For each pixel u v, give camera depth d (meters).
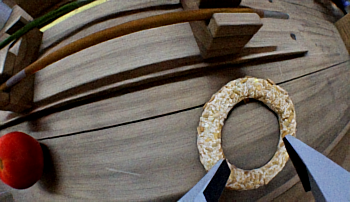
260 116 0.115
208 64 0.111
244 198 0.098
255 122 0.114
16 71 0.077
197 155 0.107
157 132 0.111
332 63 0.136
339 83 0.129
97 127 0.109
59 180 0.095
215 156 0.092
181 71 0.110
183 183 0.102
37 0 0.101
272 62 0.127
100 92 0.106
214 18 0.068
